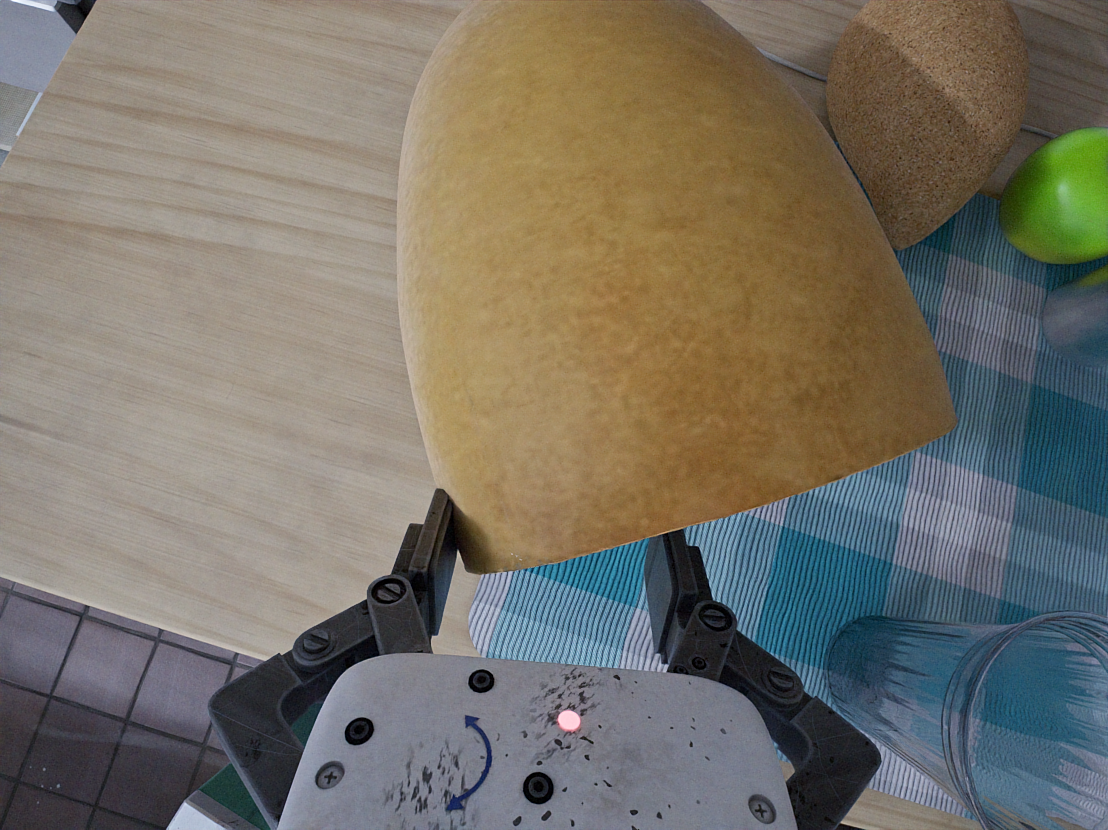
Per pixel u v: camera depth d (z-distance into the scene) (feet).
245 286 1.112
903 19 0.968
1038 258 1.151
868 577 1.062
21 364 1.054
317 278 1.124
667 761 0.372
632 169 0.531
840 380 0.508
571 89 0.561
